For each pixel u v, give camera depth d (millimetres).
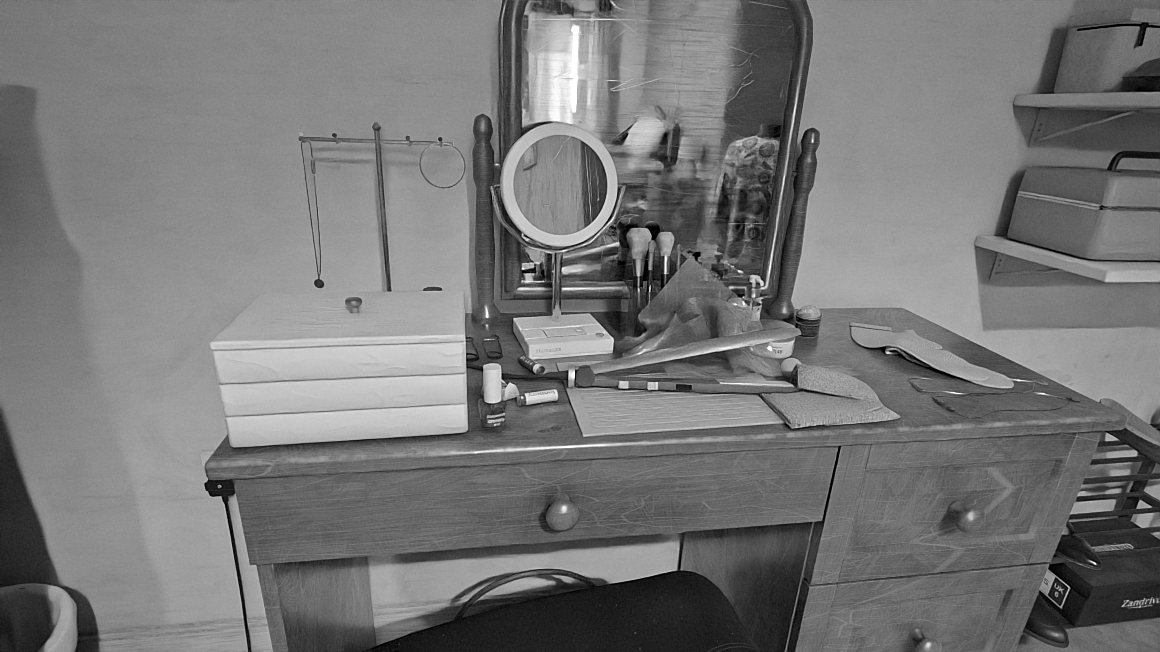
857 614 834
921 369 877
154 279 952
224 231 944
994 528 816
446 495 649
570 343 859
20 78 830
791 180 1066
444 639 715
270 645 1226
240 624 1203
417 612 1257
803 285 1145
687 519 716
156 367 1002
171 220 926
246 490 609
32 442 1013
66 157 873
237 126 894
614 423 682
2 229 893
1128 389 1379
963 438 729
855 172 1080
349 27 872
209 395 1034
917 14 998
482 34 904
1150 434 1265
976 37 1028
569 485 671
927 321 1092
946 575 826
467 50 908
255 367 576
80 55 832
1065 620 1415
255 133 902
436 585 1258
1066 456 782
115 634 1164
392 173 953
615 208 902
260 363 576
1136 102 876
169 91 864
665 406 724
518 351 878
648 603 745
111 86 851
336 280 999
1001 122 1091
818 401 728
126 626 1172
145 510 1091
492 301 986
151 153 889
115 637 1166
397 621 1257
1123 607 1273
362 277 1004
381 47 888
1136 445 1233
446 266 1021
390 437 632
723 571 1077
